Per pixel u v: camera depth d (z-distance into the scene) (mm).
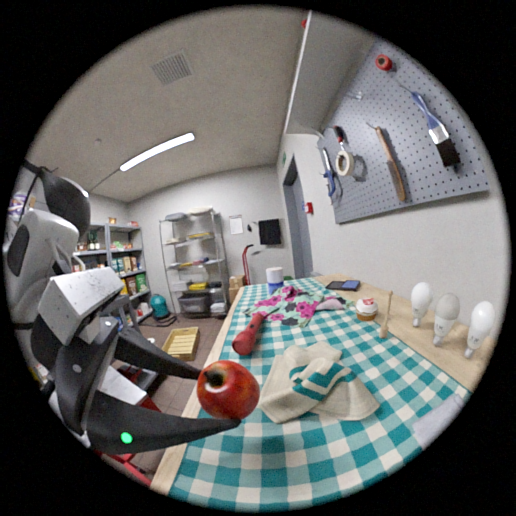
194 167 2110
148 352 106
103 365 54
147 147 1232
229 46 292
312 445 72
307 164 1053
